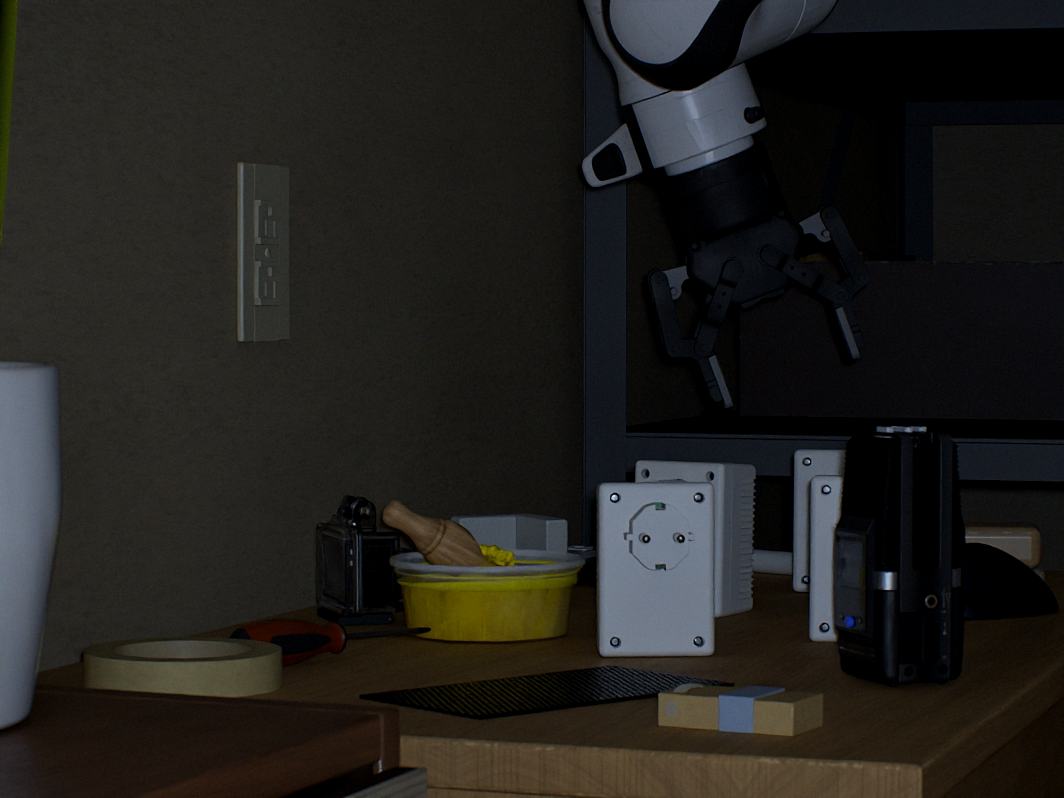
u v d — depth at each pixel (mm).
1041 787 1553
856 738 1263
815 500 1619
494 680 1446
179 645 1471
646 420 2539
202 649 1472
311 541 1863
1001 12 2188
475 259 2137
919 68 2932
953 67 2915
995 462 2203
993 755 1414
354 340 1925
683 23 1693
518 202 2223
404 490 2012
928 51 2729
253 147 1772
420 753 1271
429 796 1286
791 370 2321
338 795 1007
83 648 1573
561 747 1248
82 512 1571
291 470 1832
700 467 1749
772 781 1213
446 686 1422
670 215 2600
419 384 2036
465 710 1341
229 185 1741
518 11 2217
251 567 1777
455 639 1617
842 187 3220
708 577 1553
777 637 1645
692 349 1877
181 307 1682
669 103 1825
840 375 2307
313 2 1853
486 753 1259
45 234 1528
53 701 1100
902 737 1265
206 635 1652
